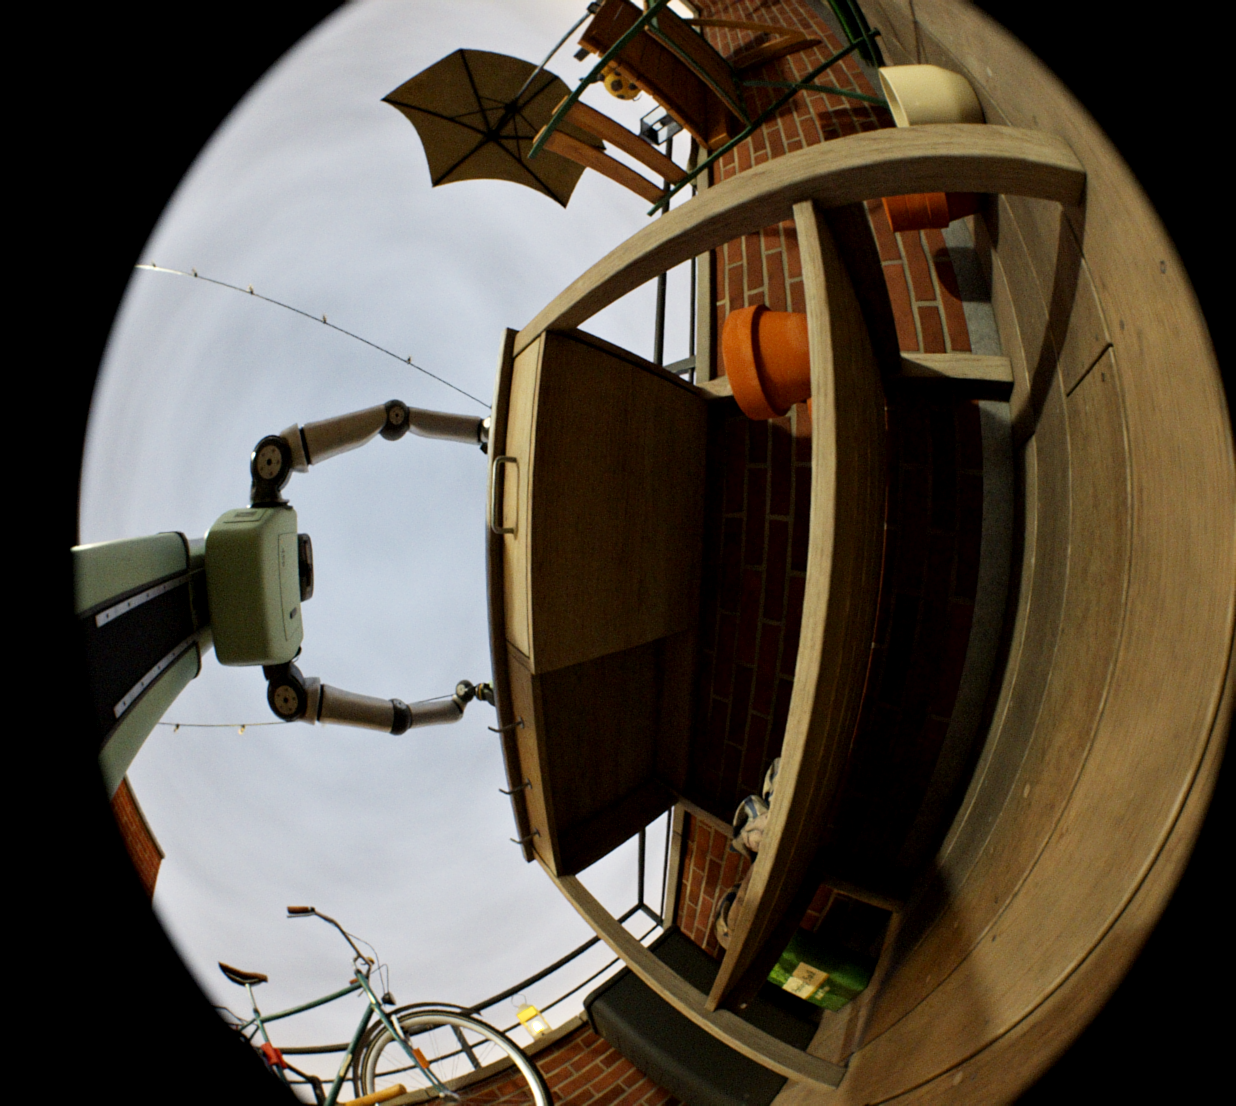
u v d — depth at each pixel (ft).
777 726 2.529
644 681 3.072
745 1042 0.802
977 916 0.499
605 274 1.135
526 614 1.733
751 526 2.629
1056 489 0.691
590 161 1.595
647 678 3.099
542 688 2.263
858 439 0.931
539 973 3.219
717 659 2.924
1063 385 0.517
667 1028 1.555
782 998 2.259
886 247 1.536
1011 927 0.279
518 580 1.781
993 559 1.387
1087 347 0.292
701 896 3.167
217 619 0.729
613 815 2.767
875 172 0.433
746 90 1.813
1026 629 0.962
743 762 2.762
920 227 0.988
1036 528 0.931
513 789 2.104
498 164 4.064
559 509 1.757
